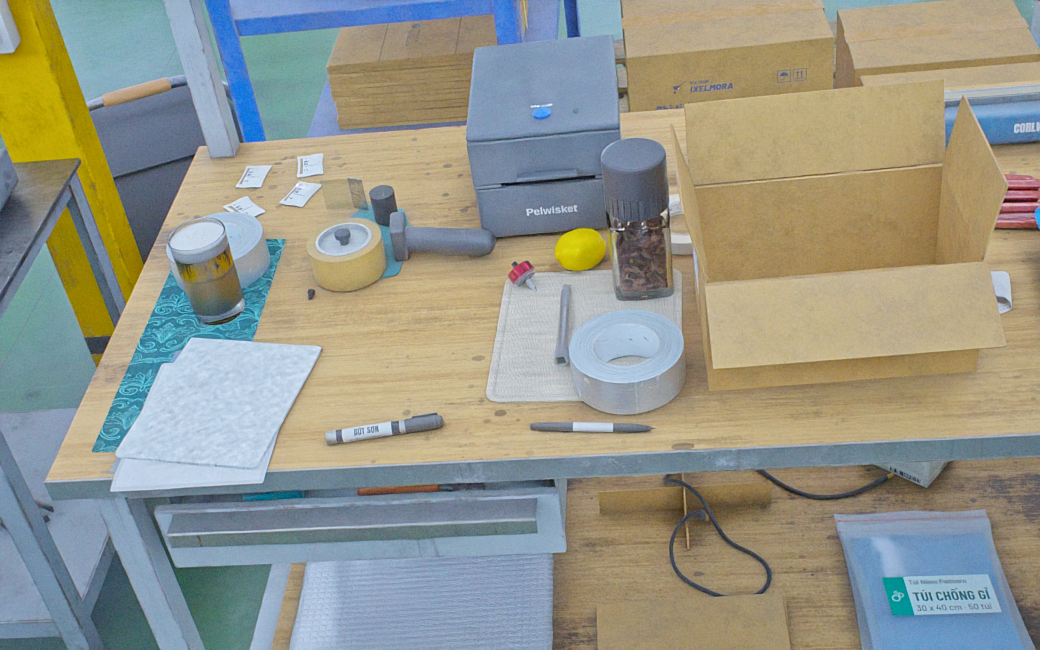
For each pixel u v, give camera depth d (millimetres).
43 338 3251
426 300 1761
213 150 2114
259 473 1536
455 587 2151
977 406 1481
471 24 2692
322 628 2109
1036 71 2878
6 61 2329
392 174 2020
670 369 1520
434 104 2677
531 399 1578
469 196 1946
